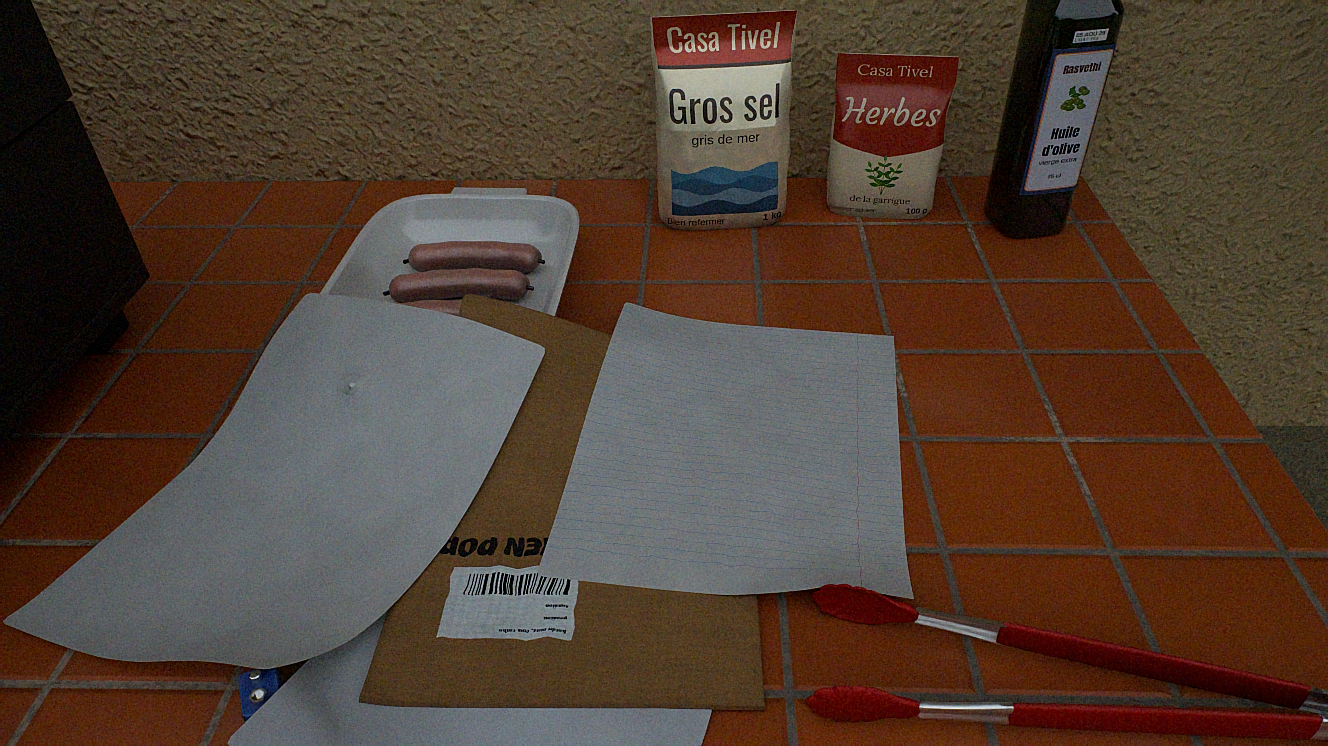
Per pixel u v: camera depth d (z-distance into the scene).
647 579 0.543
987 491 0.603
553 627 0.518
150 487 0.625
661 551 0.559
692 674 0.493
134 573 0.567
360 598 0.534
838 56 0.812
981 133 0.923
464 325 0.649
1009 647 0.511
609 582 0.542
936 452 0.632
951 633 0.519
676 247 0.852
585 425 0.638
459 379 0.631
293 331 0.682
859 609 0.520
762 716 0.482
